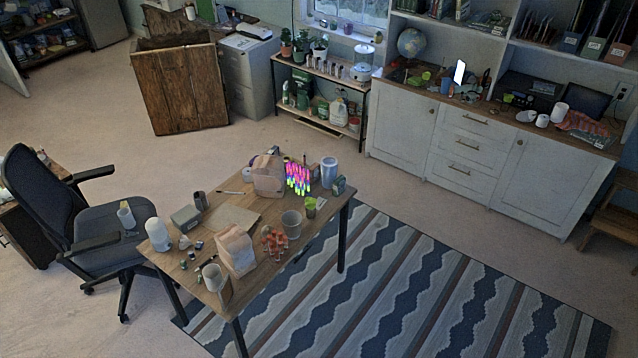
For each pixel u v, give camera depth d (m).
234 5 4.086
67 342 2.322
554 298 2.498
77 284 2.608
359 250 2.786
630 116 2.462
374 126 3.244
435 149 3.004
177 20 4.042
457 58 2.954
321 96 4.053
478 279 2.606
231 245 1.630
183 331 2.364
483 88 2.769
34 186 2.045
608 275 2.623
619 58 2.137
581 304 2.472
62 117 4.035
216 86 3.577
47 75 4.684
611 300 2.490
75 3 4.772
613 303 2.474
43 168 2.131
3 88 4.475
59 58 5.005
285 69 3.961
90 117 4.030
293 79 3.893
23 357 2.258
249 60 3.506
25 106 4.194
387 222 2.970
